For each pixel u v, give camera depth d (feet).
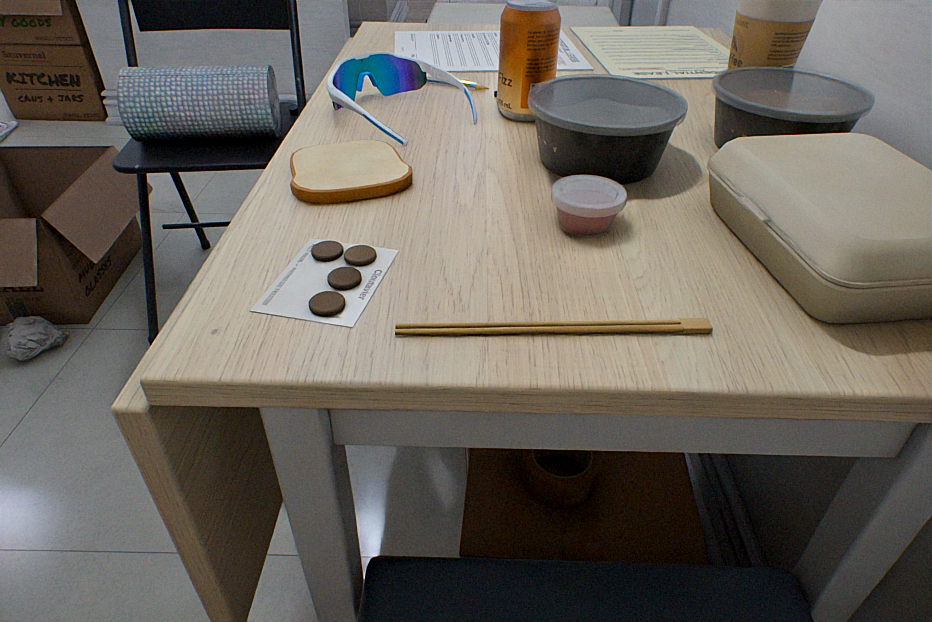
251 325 1.370
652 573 1.973
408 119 2.368
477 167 2.036
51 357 4.927
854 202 1.409
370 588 1.924
